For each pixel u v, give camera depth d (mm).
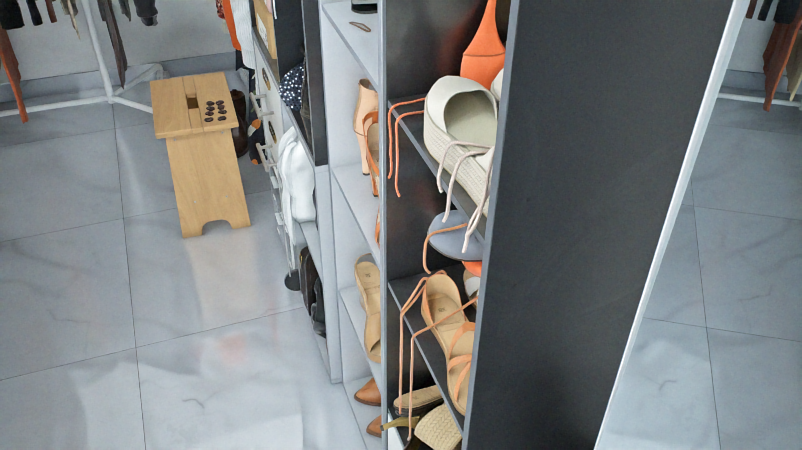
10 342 2018
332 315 1758
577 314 872
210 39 3205
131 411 1844
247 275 2243
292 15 1626
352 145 1452
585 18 613
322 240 1602
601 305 878
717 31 674
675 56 674
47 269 2251
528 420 984
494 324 827
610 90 672
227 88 2308
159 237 2378
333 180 1488
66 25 2962
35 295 2163
